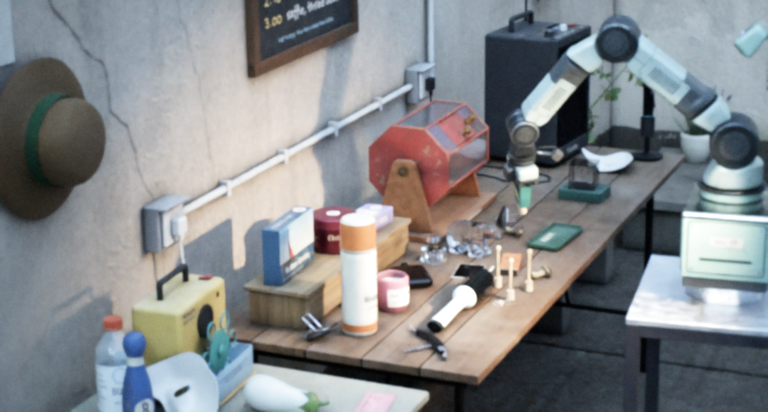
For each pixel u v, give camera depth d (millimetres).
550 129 4981
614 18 3752
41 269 3251
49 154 3053
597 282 6123
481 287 3871
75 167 3086
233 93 3922
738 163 3733
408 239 4355
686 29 6982
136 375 3131
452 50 5283
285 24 4114
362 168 4702
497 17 5660
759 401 5071
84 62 3314
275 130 4154
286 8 4109
